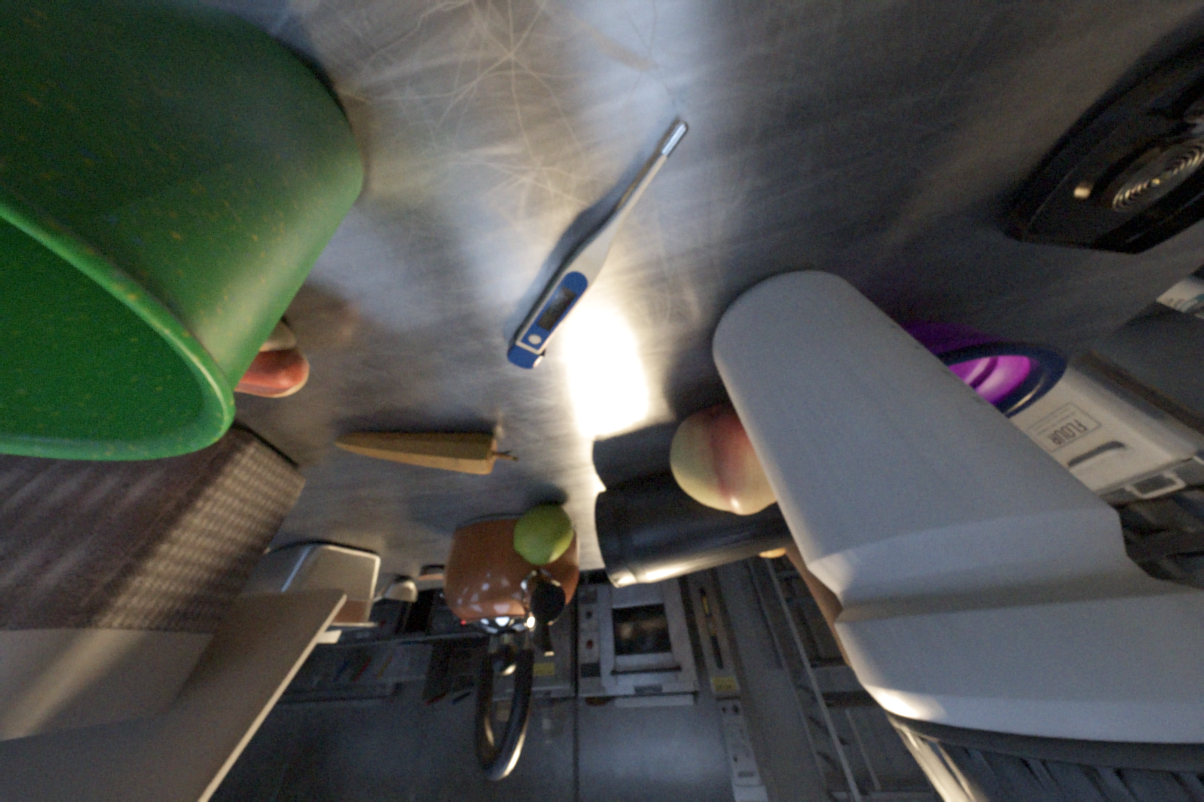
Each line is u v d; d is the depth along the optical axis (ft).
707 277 0.505
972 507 0.238
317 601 0.840
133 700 0.532
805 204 0.427
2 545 0.503
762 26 0.299
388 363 0.607
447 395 0.692
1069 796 0.175
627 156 0.372
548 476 1.050
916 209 0.442
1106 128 0.353
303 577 1.300
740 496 0.594
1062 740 0.181
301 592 0.862
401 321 0.534
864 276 0.522
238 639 0.738
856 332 0.367
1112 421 3.131
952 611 0.222
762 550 0.855
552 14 0.286
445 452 0.746
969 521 0.235
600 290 0.511
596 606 6.090
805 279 0.450
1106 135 0.353
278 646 0.733
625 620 7.366
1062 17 0.307
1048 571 0.216
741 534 0.832
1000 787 0.195
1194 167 0.388
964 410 0.285
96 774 0.531
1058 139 0.386
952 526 0.239
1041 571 0.217
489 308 0.525
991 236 0.480
